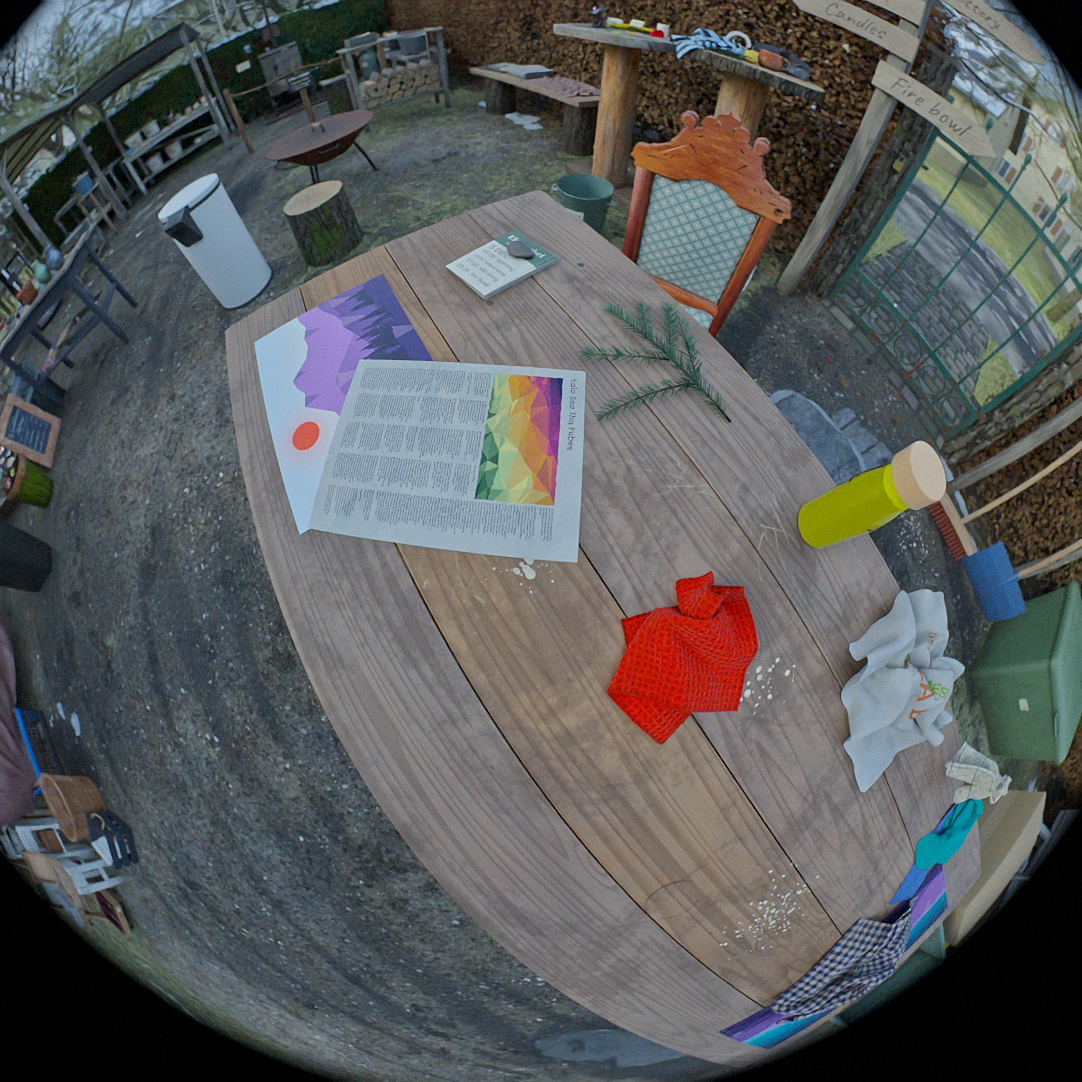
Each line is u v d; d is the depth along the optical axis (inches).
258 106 142.80
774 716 12.61
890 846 7.29
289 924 19.62
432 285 23.05
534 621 15.01
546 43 81.42
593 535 16.48
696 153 27.83
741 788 11.44
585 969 6.79
